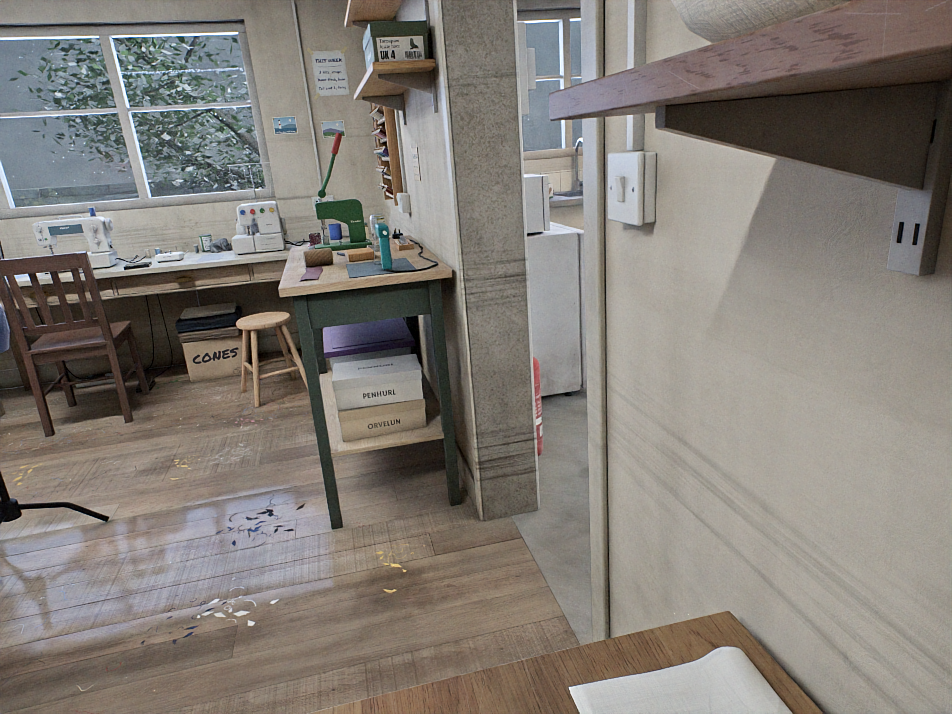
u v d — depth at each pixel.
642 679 0.616
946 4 0.176
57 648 1.831
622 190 0.789
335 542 2.207
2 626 1.944
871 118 0.394
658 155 0.750
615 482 1.020
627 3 0.773
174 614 1.923
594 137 0.884
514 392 2.136
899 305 0.460
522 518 2.256
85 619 1.938
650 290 0.815
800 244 0.546
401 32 1.876
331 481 2.228
